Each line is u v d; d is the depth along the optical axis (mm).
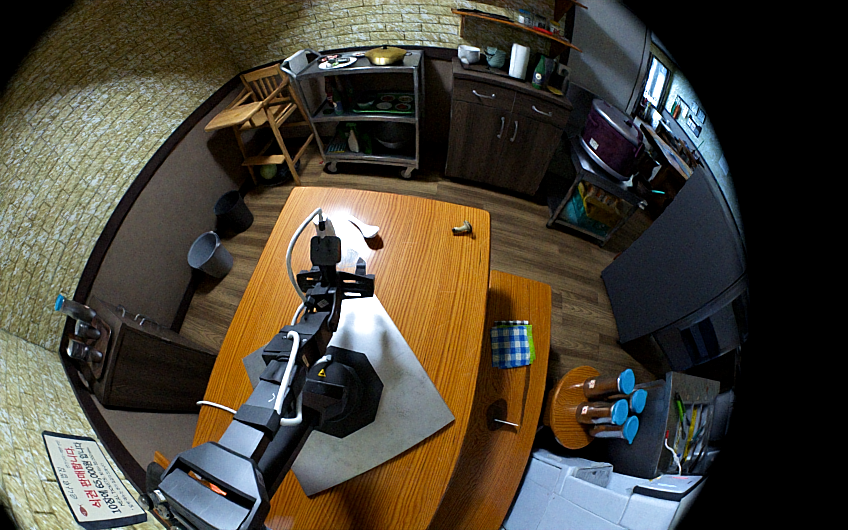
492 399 735
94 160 700
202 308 1643
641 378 778
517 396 714
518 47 593
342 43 1088
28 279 466
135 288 1205
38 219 468
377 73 1268
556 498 415
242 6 776
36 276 517
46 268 579
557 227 1317
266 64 1294
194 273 1676
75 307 681
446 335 561
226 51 1144
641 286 705
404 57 987
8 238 294
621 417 370
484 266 600
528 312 810
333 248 387
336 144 1669
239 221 1712
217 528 115
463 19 607
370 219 723
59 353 664
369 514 436
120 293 1098
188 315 1651
